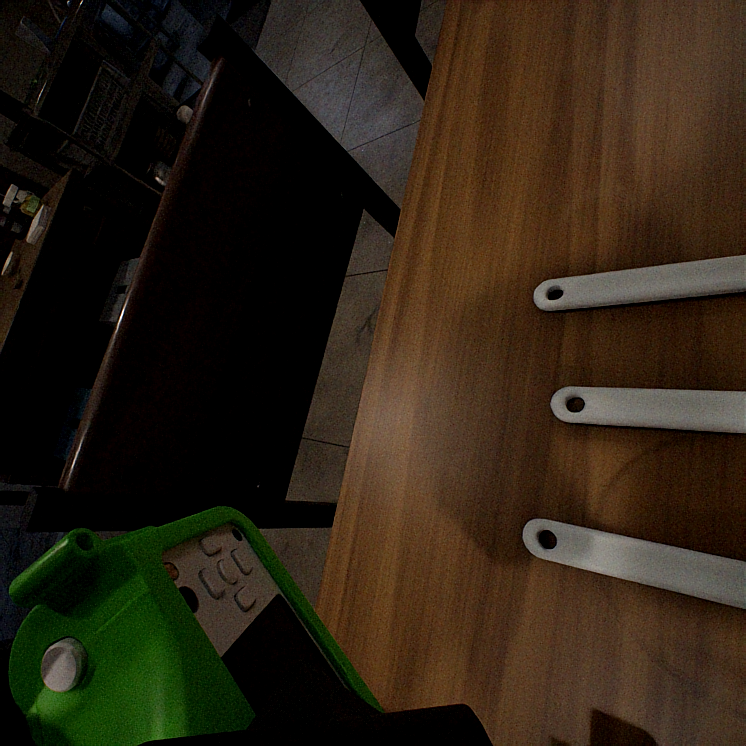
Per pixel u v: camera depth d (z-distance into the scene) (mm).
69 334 1910
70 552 66
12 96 2019
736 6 201
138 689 62
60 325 1898
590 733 159
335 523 264
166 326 270
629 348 189
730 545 150
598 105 233
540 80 263
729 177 183
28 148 2080
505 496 204
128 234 2126
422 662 206
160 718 58
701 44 207
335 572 253
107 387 246
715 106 195
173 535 81
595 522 178
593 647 166
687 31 213
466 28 322
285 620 97
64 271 2171
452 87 313
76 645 67
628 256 200
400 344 273
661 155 204
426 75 459
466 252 261
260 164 316
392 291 291
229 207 298
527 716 173
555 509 189
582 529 174
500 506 204
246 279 315
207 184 283
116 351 248
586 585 173
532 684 175
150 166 2237
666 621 155
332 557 258
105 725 62
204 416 298
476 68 303
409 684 207
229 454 318
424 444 240
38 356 1995
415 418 249
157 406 270
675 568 152
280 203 334
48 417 1881
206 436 301
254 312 324
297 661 76
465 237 265
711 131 193
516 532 196
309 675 63
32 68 2077
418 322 269
